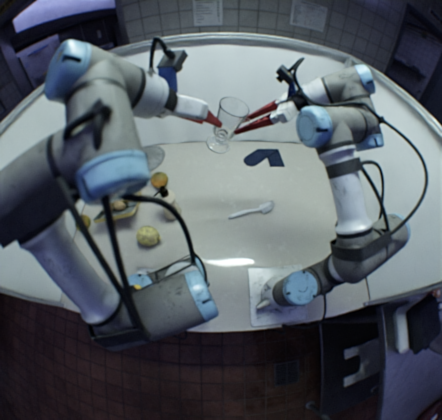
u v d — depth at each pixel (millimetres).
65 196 106
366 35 828
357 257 205
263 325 513
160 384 915
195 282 212
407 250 384
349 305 526
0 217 87
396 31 653
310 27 923
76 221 114
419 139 314
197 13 896
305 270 439
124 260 641
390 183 469
